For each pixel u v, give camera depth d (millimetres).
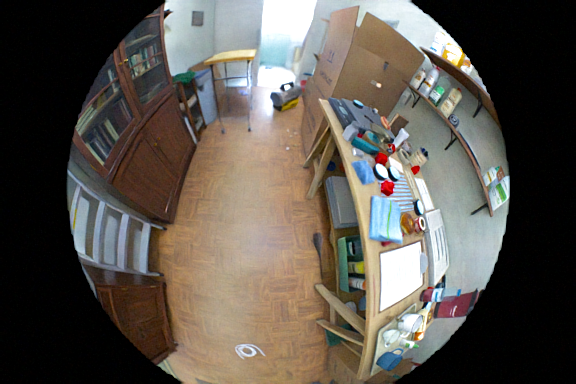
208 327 548
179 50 643
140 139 469
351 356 360
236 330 597
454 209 365
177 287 657
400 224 414
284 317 724
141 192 534
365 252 357
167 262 734
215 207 1063
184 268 760
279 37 2745
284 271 916
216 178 1190
